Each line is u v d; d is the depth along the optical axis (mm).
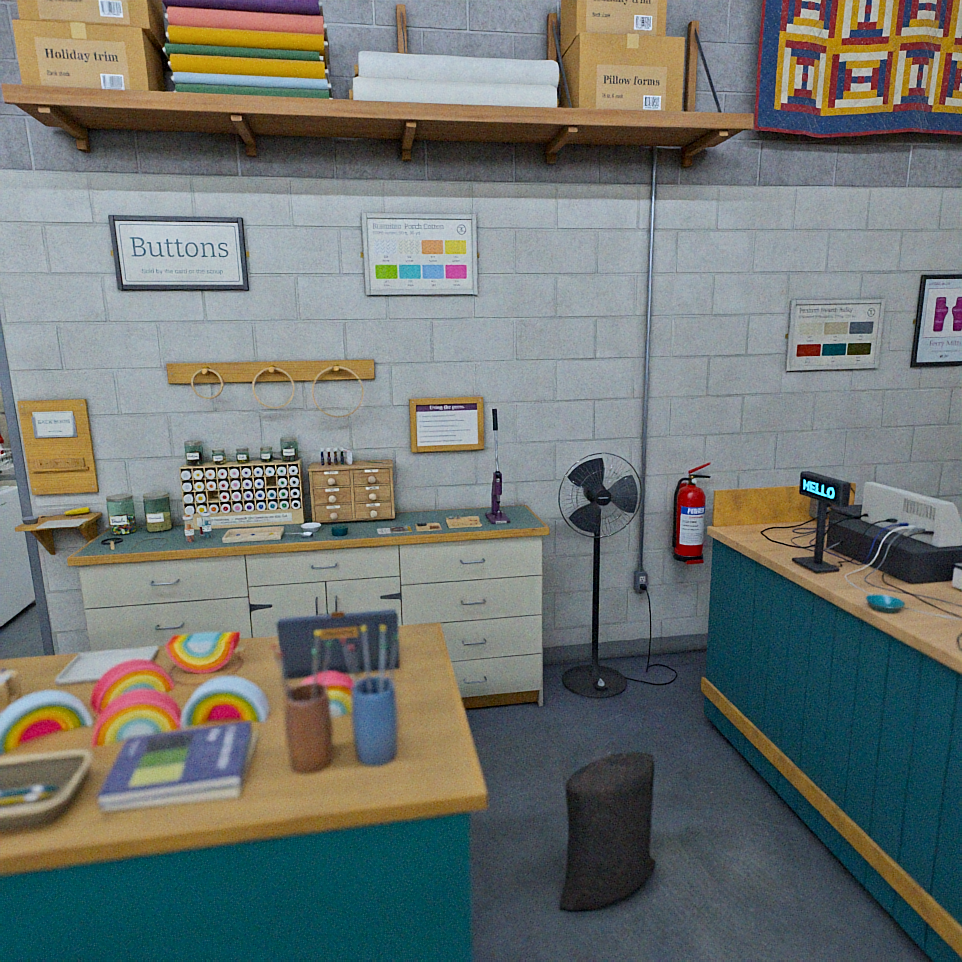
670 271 3357
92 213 2905
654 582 3689
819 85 3206
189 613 2881
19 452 3045
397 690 1637
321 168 3010
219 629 2915
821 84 3208
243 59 2594
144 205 2928
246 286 3039
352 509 3166
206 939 1262
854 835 2146
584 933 2021
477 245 3182
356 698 1325
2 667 1804
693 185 3293
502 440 3392
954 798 1785
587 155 3182
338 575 2952
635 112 2814
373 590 2992
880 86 3221
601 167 3203
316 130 2859
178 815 1219
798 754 2433
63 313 2961
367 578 2982
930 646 1800
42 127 2813
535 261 3240
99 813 1230
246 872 1248
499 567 3066
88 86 2523
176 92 2536
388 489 3176
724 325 3458
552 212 3208
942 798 1826
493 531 3006
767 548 2622
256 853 1243
